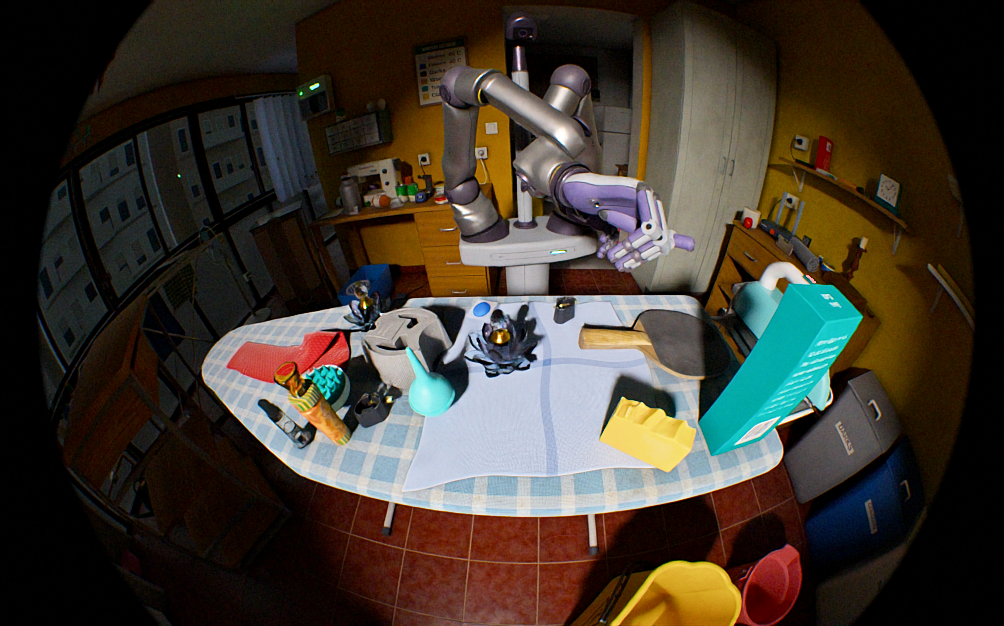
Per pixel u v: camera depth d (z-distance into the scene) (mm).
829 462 496
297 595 487
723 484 212
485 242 861
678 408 299
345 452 274
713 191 1339
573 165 333
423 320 373
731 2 669
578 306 475
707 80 929
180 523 462
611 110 2896
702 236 1538
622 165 2562
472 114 519
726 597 284
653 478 235
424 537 806
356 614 499
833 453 489
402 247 2247
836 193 656
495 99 392
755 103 920
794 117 776
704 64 872
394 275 2392
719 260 1630
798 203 967
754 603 326
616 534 774
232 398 320
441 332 384
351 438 290
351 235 2178
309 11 869
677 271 1722
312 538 723
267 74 1568
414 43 1238
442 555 751
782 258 878
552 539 794
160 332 772
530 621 539
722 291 1523
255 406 314
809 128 696
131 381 241
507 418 313
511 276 1011
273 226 1391
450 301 509
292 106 2070
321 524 785
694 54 848
